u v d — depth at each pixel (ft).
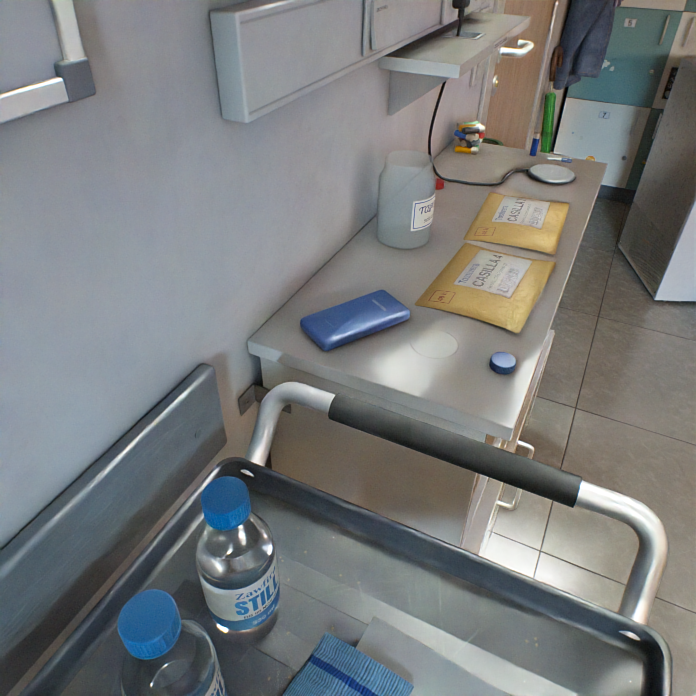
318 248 2.835
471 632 1.611
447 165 4.038
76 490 1.700
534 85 7.123
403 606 1.668
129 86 1.512
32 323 1.448
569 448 5.884
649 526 1.554
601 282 8.423
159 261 1.811
